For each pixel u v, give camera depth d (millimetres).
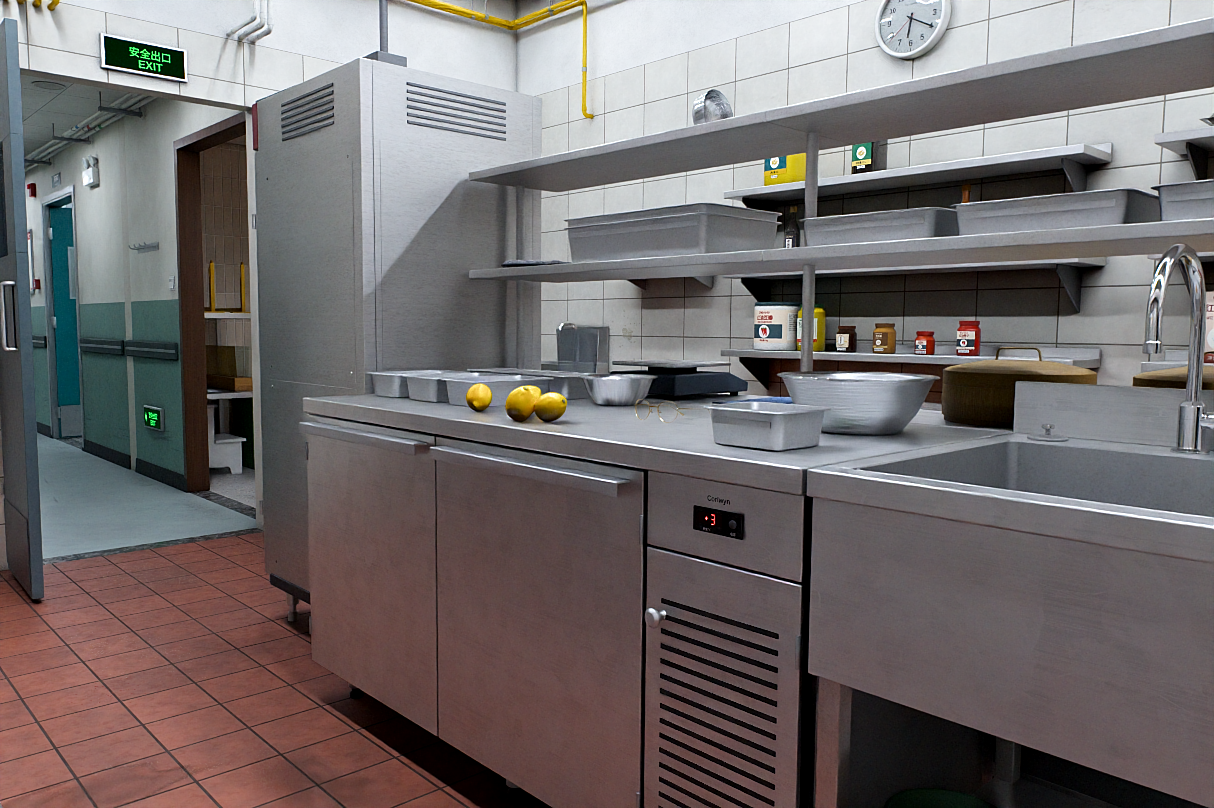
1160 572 974
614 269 2348
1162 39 1415
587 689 1675
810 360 2131
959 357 3277
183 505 5258
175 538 4448
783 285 4125
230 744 2272
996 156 3141
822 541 1286
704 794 1479
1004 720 1107
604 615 1629
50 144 6962
